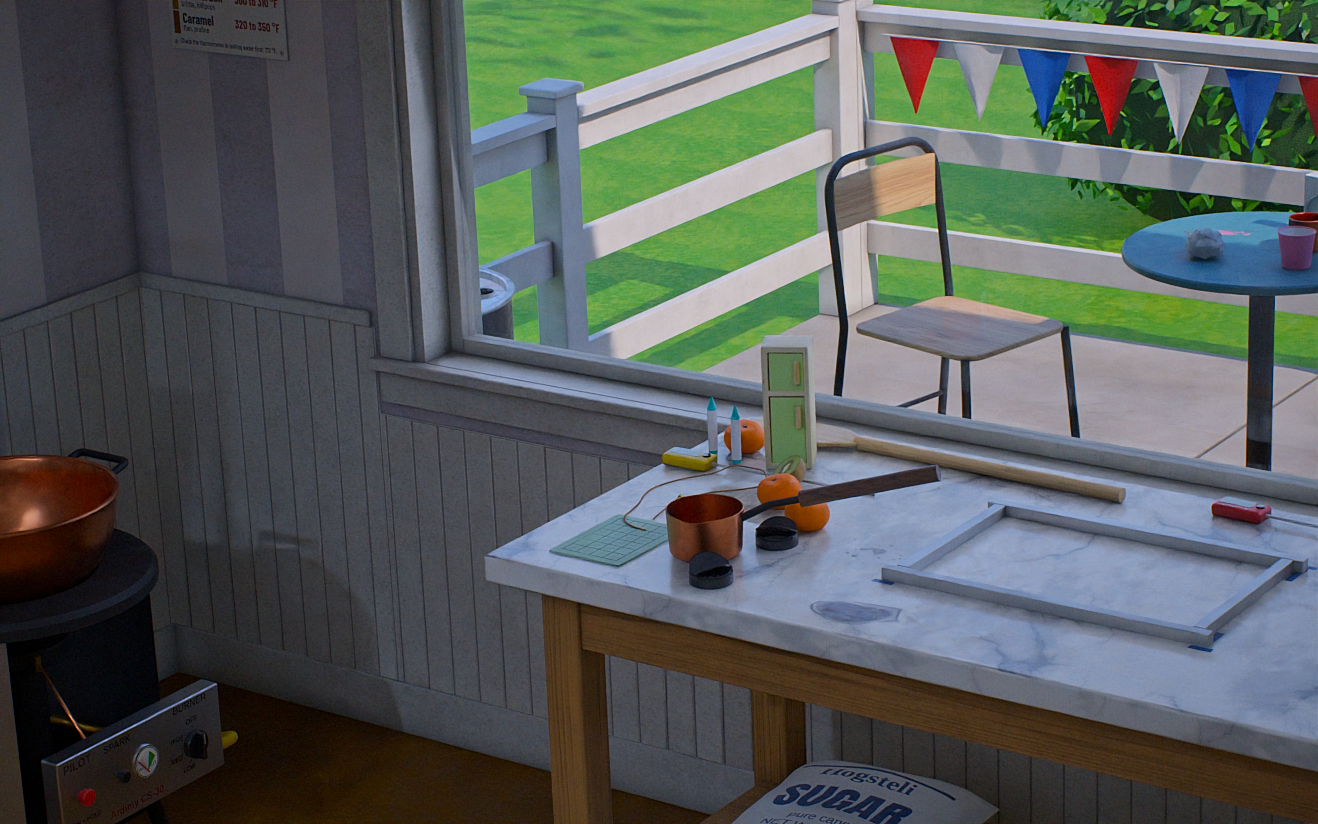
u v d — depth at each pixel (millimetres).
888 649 4376
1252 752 4077
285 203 6006
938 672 4337
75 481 5641
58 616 5301
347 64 5814
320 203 5953
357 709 6265
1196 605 4468
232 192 6081
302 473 6177
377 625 6174
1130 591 4528
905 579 4588
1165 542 4688
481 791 5936
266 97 5957
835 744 5583
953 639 4386
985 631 4409
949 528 4803
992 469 5001
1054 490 4944
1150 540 4702
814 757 5620
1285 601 4468
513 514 5880
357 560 6155
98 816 5367
